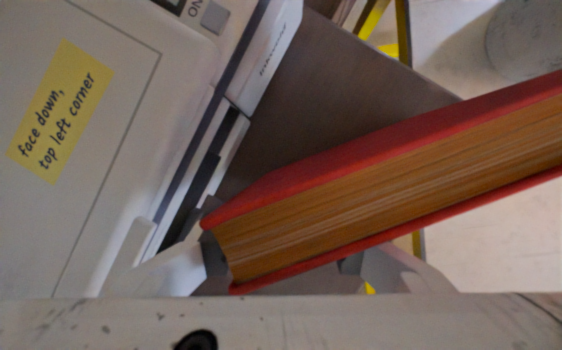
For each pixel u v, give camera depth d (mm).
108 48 114
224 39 132
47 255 129
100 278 132
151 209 147
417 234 431
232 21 131
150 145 120
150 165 122
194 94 121
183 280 77
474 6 356
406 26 373
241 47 142
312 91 264
